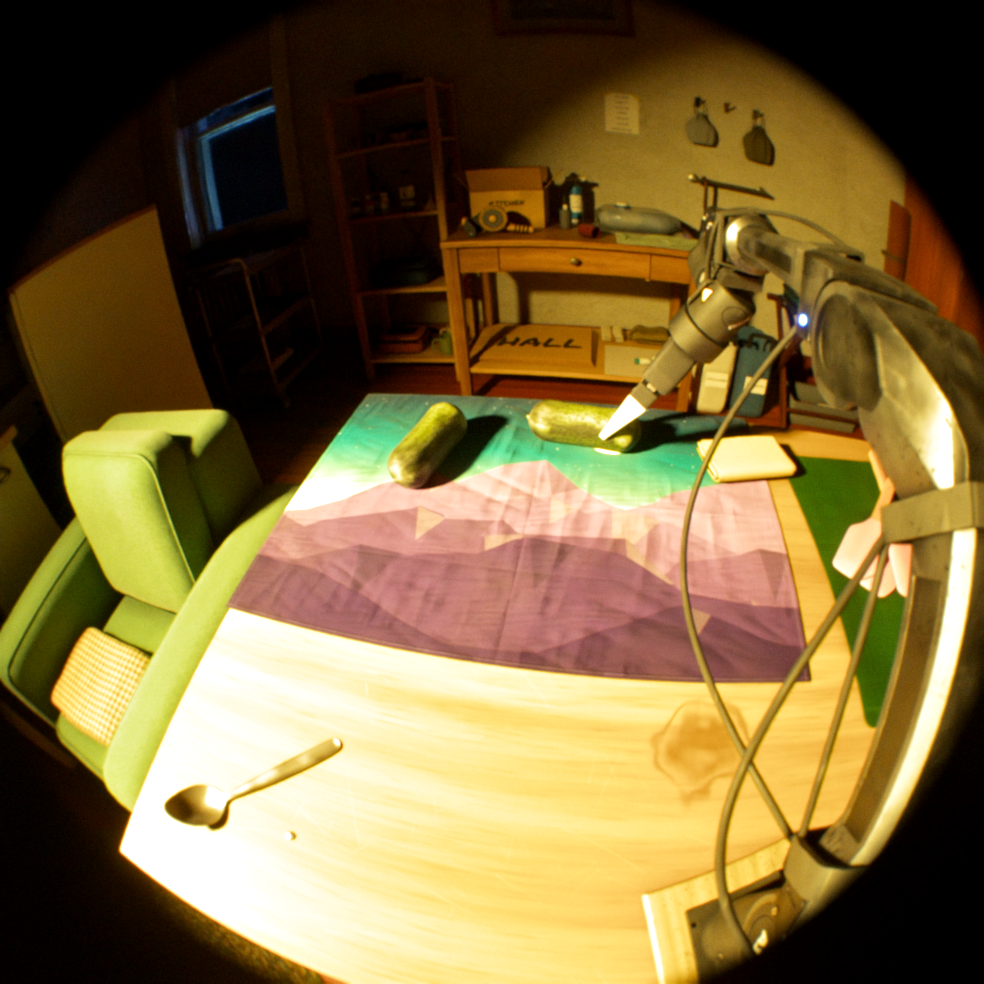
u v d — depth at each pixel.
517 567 0.491
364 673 0.411
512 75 1.524
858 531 0.444
